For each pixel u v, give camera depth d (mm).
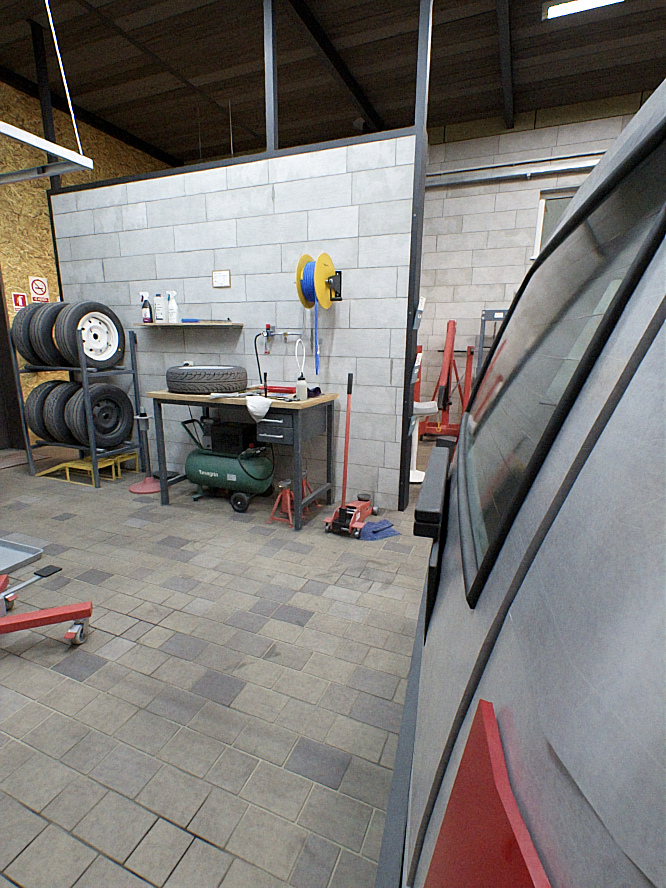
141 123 5444
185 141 5929
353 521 2852
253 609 2082
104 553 2609
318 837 1129
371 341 3122
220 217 3376
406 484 3298
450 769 296
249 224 3295
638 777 146
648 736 148
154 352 3903
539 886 162
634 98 4489
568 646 191
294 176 3087
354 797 1230
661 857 134
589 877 151
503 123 4964
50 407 3729
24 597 2159
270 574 2394
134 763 1321
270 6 2953
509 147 4991
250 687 1614
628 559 178
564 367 5240
